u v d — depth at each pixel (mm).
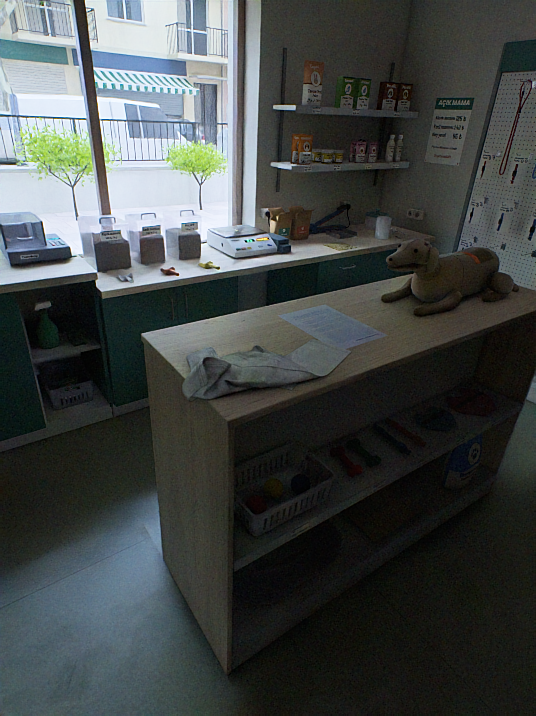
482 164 2974
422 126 3429
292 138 2999
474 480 2116
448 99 3219
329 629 1597
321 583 1618
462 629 1620
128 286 2271
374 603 1689
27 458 2301
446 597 1723
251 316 1492
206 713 1365
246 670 1471
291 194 3356
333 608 1664
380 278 3432
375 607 1675
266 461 1479
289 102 3045
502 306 1664
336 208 3661
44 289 2609
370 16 3131
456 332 1443
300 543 1658
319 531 1688
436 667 1505
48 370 2643
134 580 1731
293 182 3323
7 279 1996
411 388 1857
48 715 1350
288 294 3335
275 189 3260
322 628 1599
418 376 1849
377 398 1742
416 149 3514
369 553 1737
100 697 1392
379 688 1443
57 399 2436
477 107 3071
